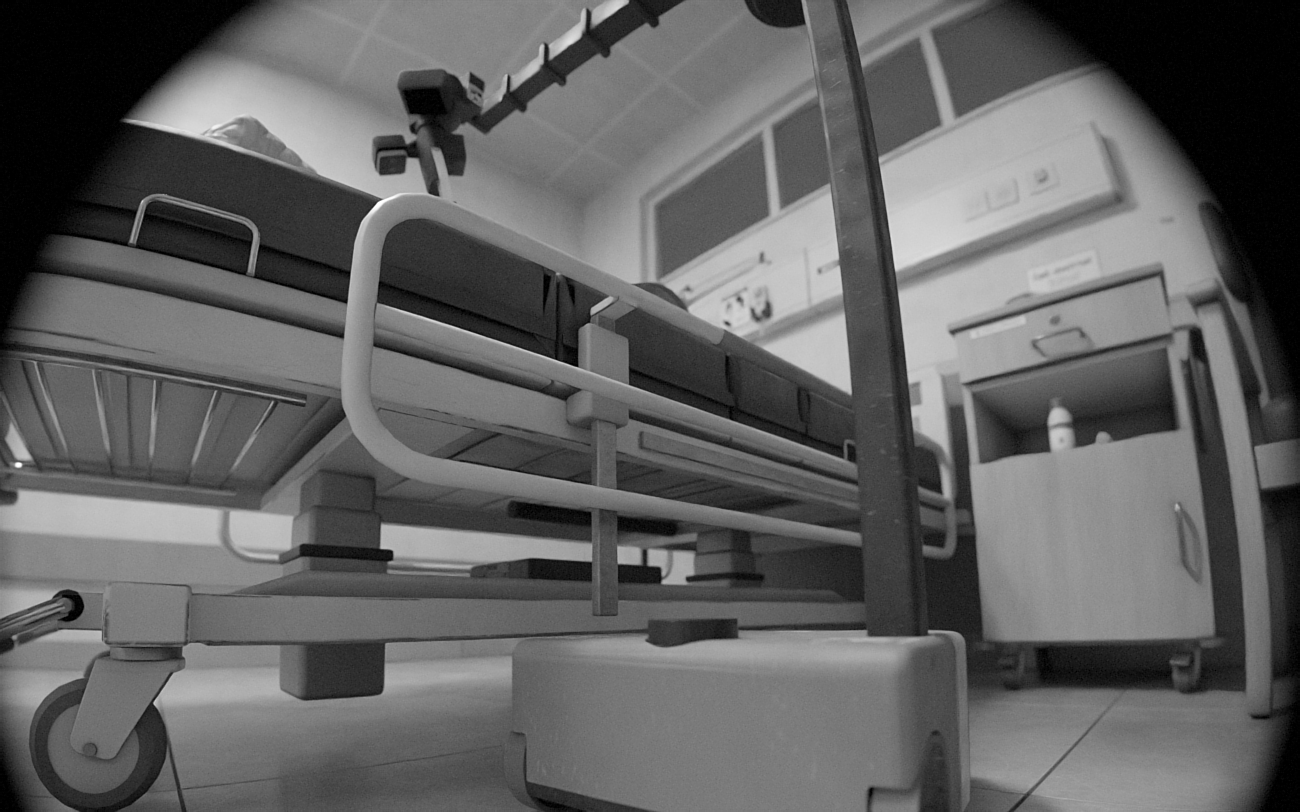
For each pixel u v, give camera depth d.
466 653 2.696
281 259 0.520
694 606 1.034
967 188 1.742
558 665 0.477
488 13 2.166
